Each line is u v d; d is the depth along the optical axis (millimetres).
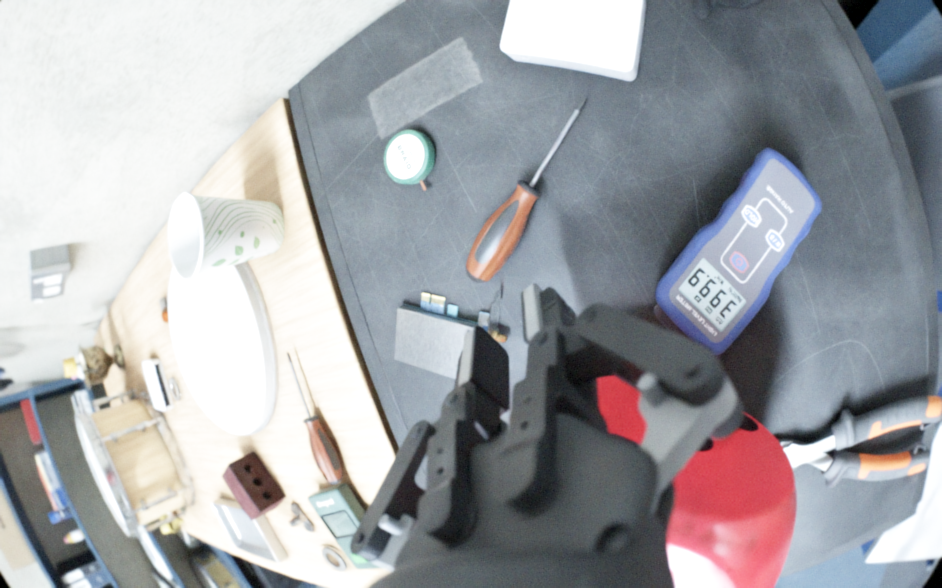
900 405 168
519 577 60
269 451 501
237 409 482
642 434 194
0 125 161
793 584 911
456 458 122
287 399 460
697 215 255
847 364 209
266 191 428
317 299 411
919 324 170
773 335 238
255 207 389
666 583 63
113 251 577
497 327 327
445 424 150
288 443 475
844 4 413
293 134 408
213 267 352
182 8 223
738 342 251
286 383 455
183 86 321
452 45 312
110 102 267
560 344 139
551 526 86
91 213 421
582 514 83
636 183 270
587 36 246
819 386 222
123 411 638
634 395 236
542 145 295
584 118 279
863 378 202
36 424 1099
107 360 731
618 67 241
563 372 130
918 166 624
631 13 229
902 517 169
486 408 161
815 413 224
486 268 303
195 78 321
